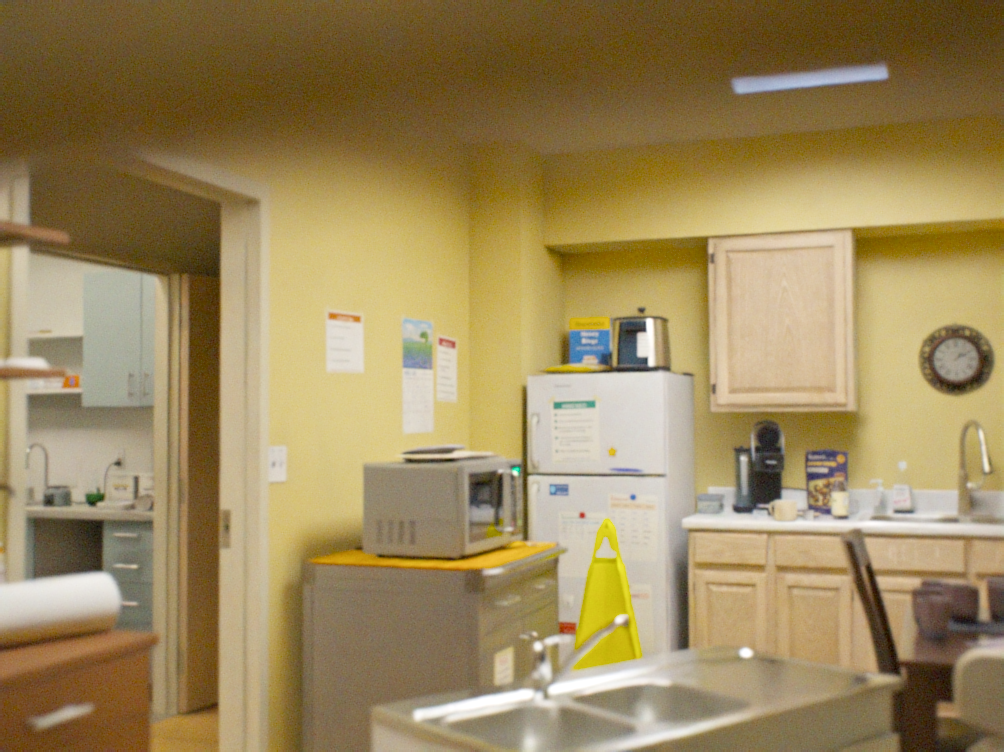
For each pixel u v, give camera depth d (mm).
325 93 194
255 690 3611
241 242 3671
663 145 184
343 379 4184
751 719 2302
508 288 5260
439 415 4984
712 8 172
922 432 5244
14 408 2672
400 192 4662
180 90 204
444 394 5036
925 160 4966
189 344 5423
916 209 4971
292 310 3862
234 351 3665
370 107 191
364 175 206
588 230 5478
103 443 6406
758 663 2804
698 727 2213
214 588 5540
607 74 177
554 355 5681
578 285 5835
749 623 4863
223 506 3676
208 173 203
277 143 197
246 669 3625
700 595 4935
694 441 5602
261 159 198
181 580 5383
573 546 5066
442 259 5047
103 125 209
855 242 5366
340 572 3719
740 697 2471
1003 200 4852
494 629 3663
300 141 195
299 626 3864
